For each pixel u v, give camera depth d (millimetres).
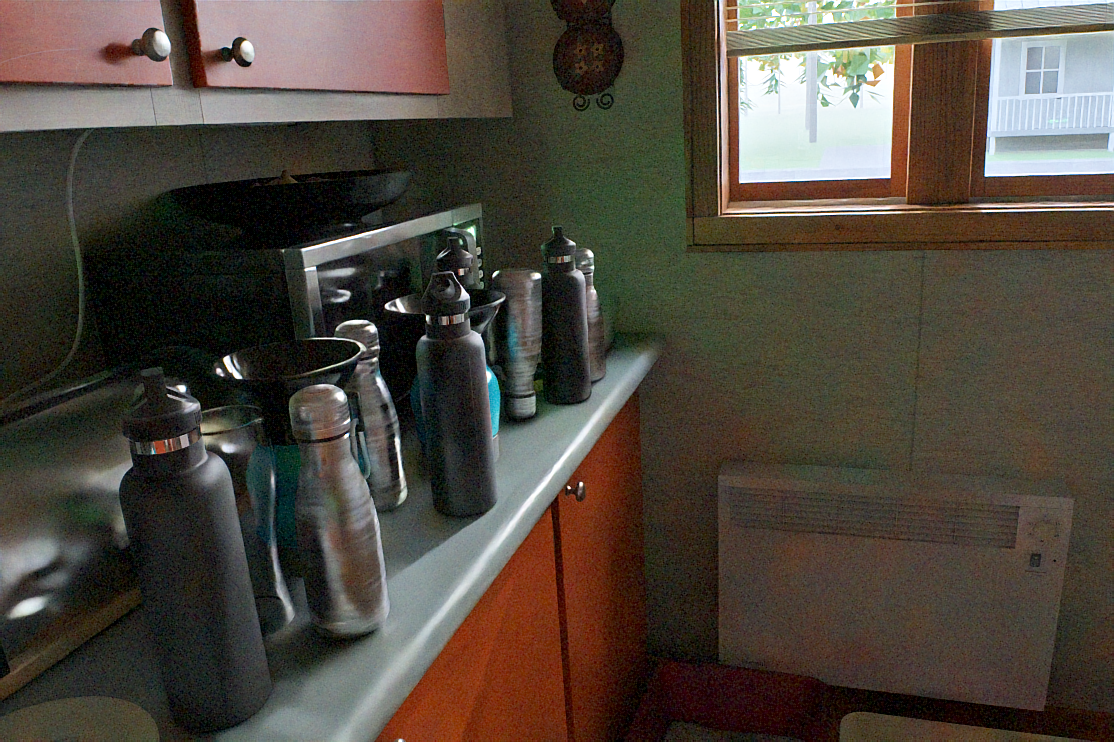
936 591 1498
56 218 1000
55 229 999
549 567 1107
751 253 1519
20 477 687
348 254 984
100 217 1063
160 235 1162
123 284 993
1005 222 1355
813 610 1587
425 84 1206
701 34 1423
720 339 1584
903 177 1499
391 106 1154
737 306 1555
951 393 1475
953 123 1402
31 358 974
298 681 633
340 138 1582
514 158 1611
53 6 622
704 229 1518
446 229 1225
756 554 1592
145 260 971
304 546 658
